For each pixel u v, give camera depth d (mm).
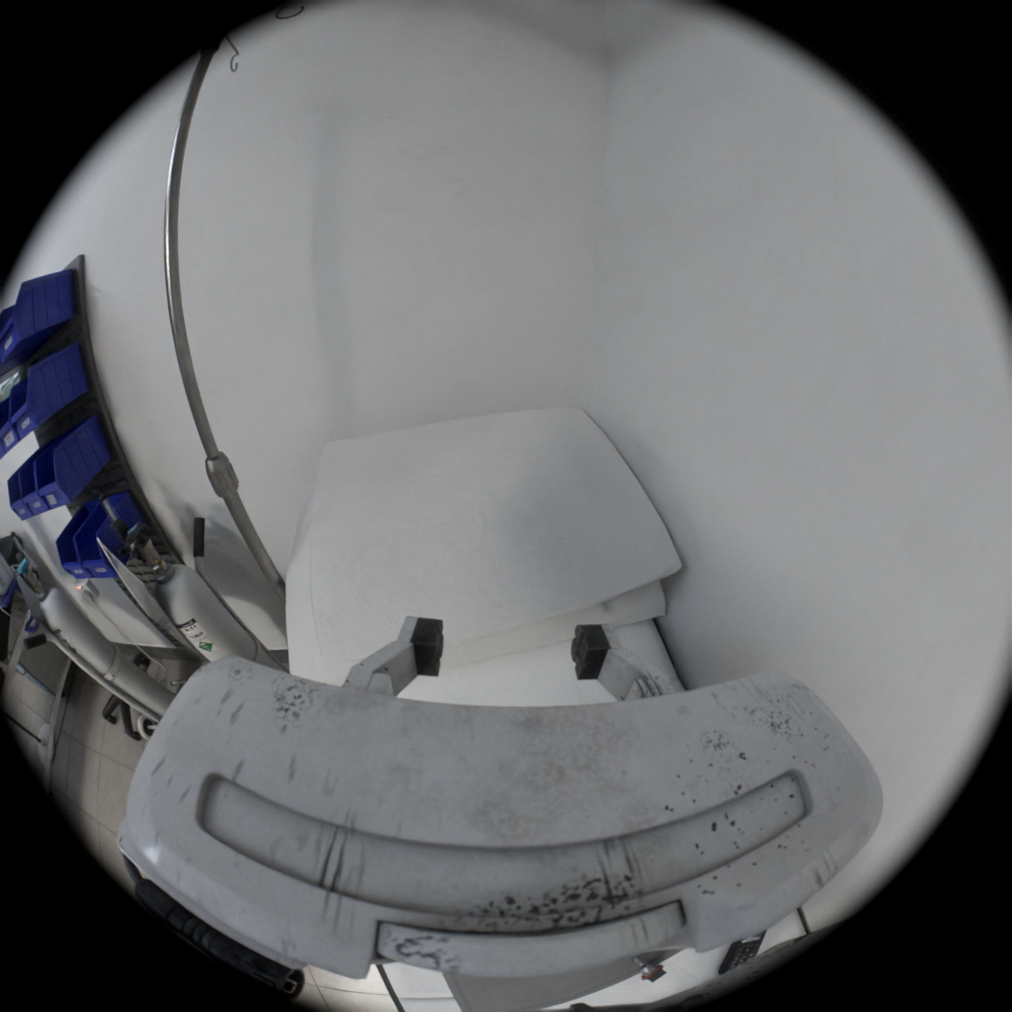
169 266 148
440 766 52
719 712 63
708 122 157
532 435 523
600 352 597
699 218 272
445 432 516
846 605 191
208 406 467
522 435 523
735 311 285
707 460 388
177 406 432
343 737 54
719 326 316
